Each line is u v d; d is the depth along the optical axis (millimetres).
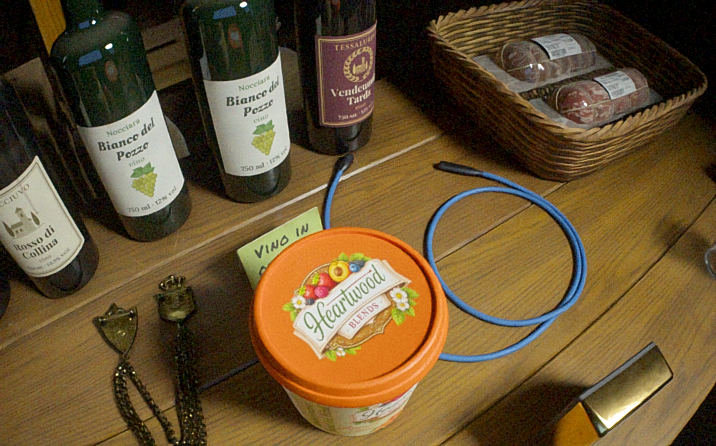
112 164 355
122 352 360
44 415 324
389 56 1904
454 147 522
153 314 390
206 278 414
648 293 400
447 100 578
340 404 243
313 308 269
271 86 381
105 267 420
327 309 268
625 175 500
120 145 344
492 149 521
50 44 401
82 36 281
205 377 356
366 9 390
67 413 328
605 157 468
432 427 332
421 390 351
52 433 315
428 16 1030
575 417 265
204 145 1556
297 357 250
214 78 354
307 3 379
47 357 358
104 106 314
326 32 395
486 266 422
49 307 390
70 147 678
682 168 513
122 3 2021
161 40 1418
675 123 526
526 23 625
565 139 420
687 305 390
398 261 289
